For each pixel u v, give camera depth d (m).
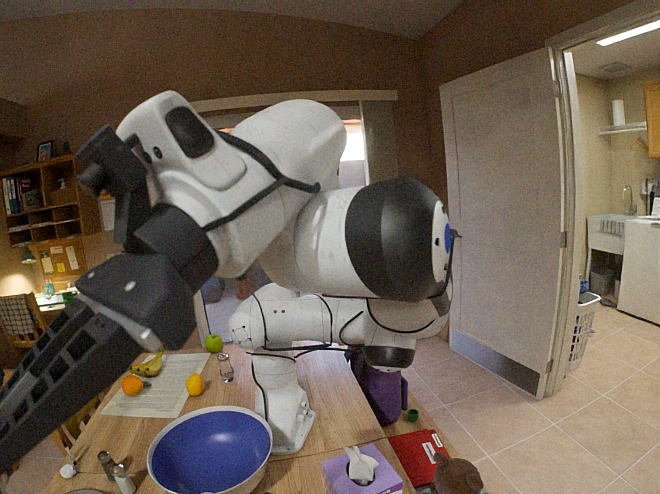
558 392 1.650
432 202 0.227
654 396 1.322
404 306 0.402
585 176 2.854
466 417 1.641
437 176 2.743
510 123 1.604
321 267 0.253
